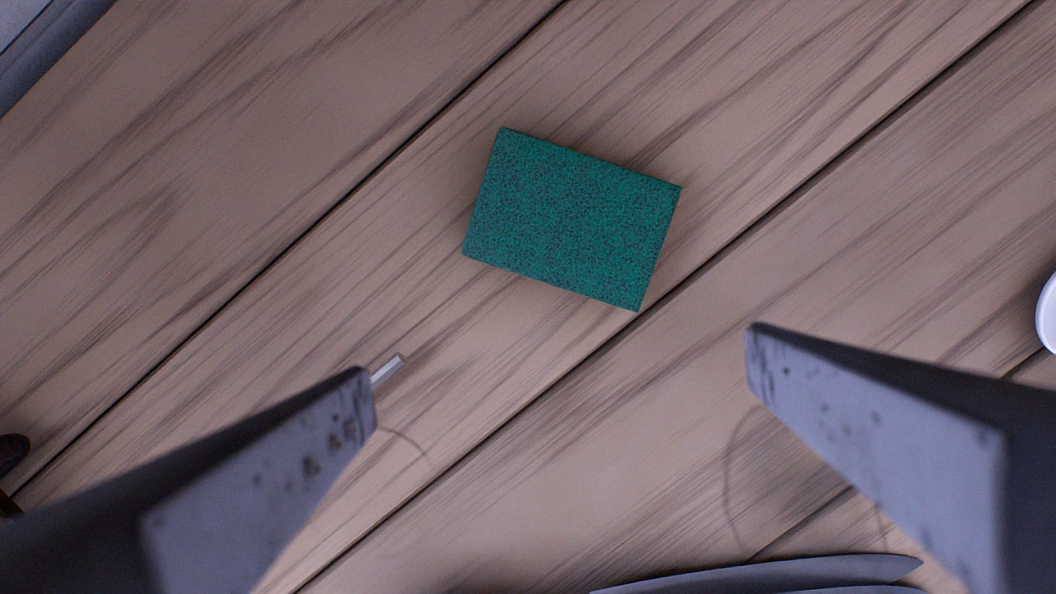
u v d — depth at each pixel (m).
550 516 0.355
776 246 0.328
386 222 0.333
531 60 0.318
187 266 0.340
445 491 0.355
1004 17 0.309
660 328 0.337
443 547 0.360
